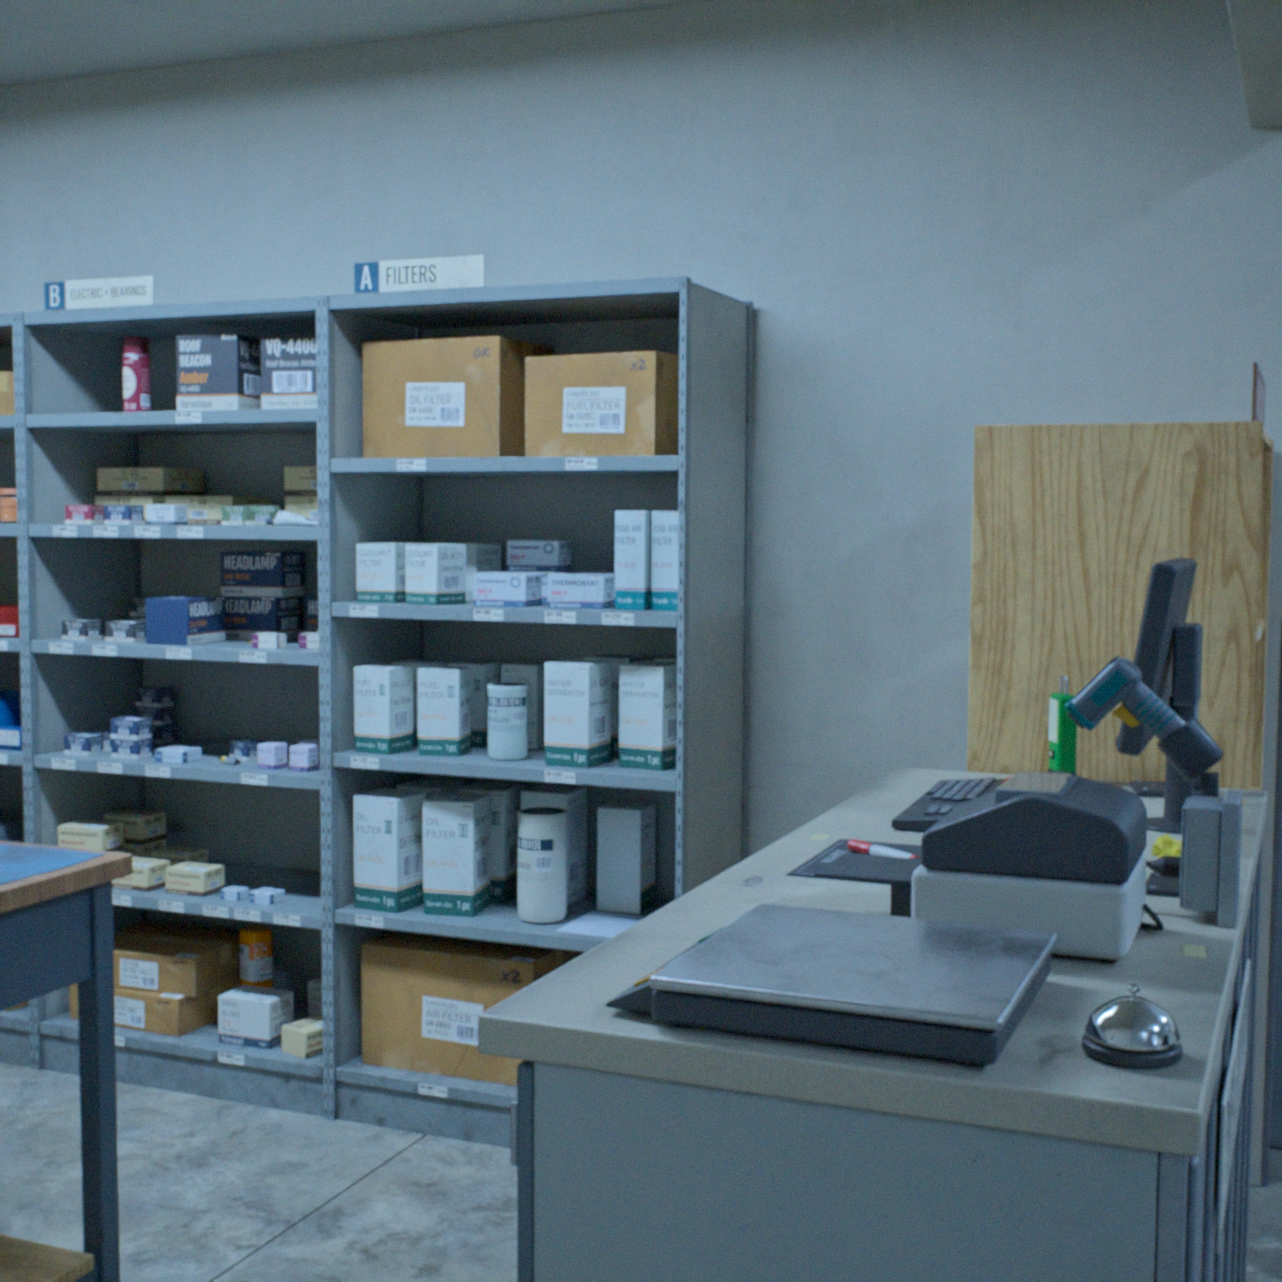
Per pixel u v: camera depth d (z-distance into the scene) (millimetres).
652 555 3663
